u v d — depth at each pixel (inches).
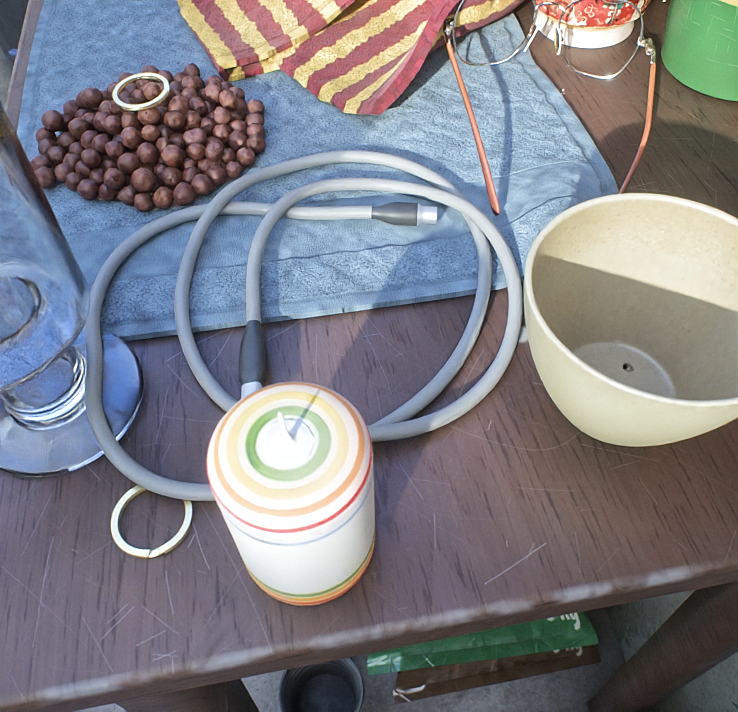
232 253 13.97
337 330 12.98
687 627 24.57
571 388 9.61
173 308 13.13
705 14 15.77
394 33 17.87
